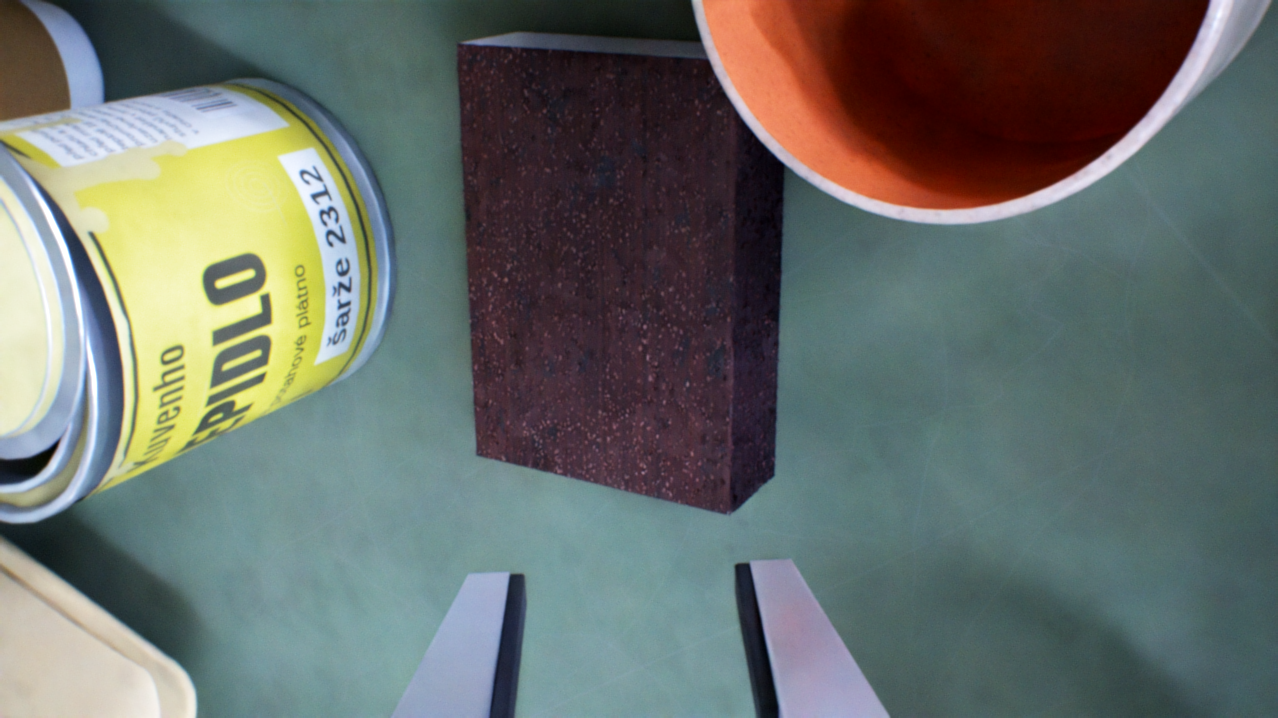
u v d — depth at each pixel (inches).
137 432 11.79
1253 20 8.55
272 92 14.08
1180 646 11.23
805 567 12.85
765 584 6.60
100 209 11.39
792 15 9.41
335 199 13.52
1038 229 10.80
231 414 13.05
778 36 9.12
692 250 11.27
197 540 17.34
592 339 12.05
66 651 17.20
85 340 10.91
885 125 9.57
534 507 14.32
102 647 17.10
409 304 14.36
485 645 6.16
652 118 11.09
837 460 12.33
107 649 17.08
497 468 14.42
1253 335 10.23
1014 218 10.87
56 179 11.29
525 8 12.57
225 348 12.34
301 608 16.71
